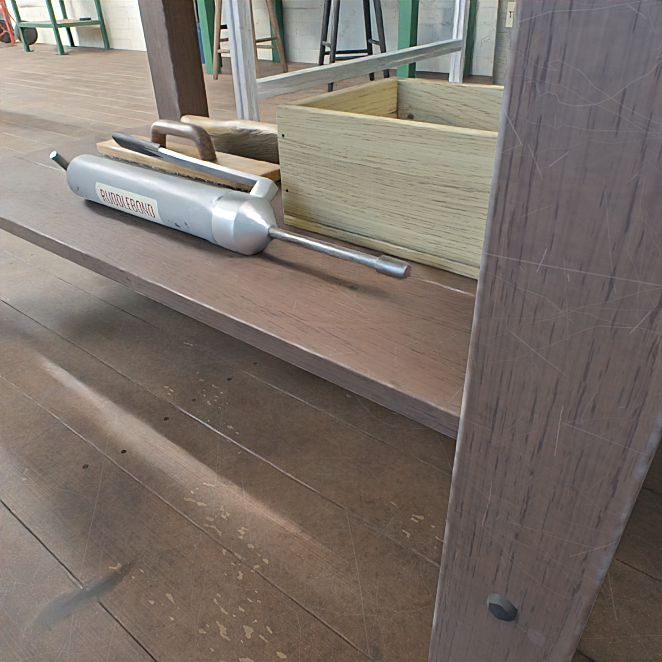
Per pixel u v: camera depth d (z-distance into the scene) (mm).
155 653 427
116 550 506
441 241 513
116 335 818
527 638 286
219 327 484
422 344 422
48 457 609
